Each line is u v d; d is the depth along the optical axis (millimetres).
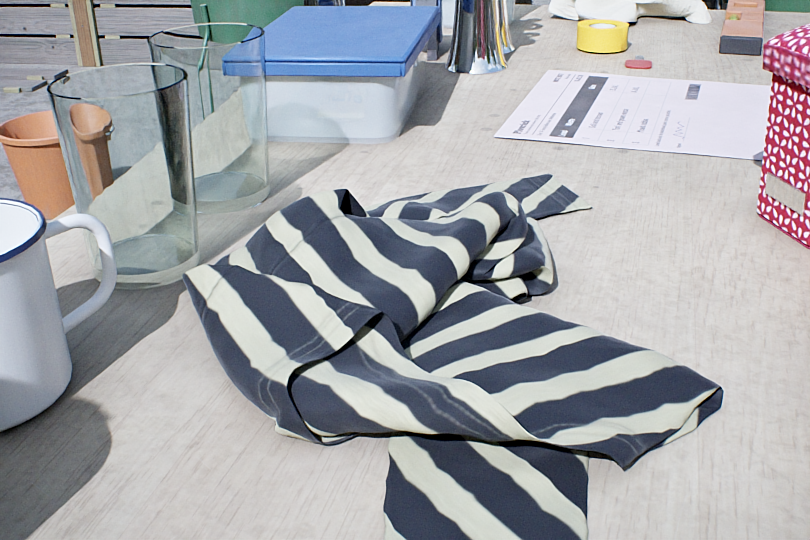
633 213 606
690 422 398
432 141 746
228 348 441
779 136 560
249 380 412
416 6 877
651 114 791
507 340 431
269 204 637
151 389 437
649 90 857
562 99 833
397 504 357
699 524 344
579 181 659
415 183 664
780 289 507
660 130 752
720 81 882
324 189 659
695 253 550
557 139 737
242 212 626
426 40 802
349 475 377
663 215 602
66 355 434
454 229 493
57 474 382
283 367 407
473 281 498
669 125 763
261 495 367
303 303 444
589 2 1113
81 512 360
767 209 583
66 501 366
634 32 1077
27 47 4742
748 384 426
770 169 574
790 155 552
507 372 408
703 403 409
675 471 372
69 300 520
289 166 704
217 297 468
